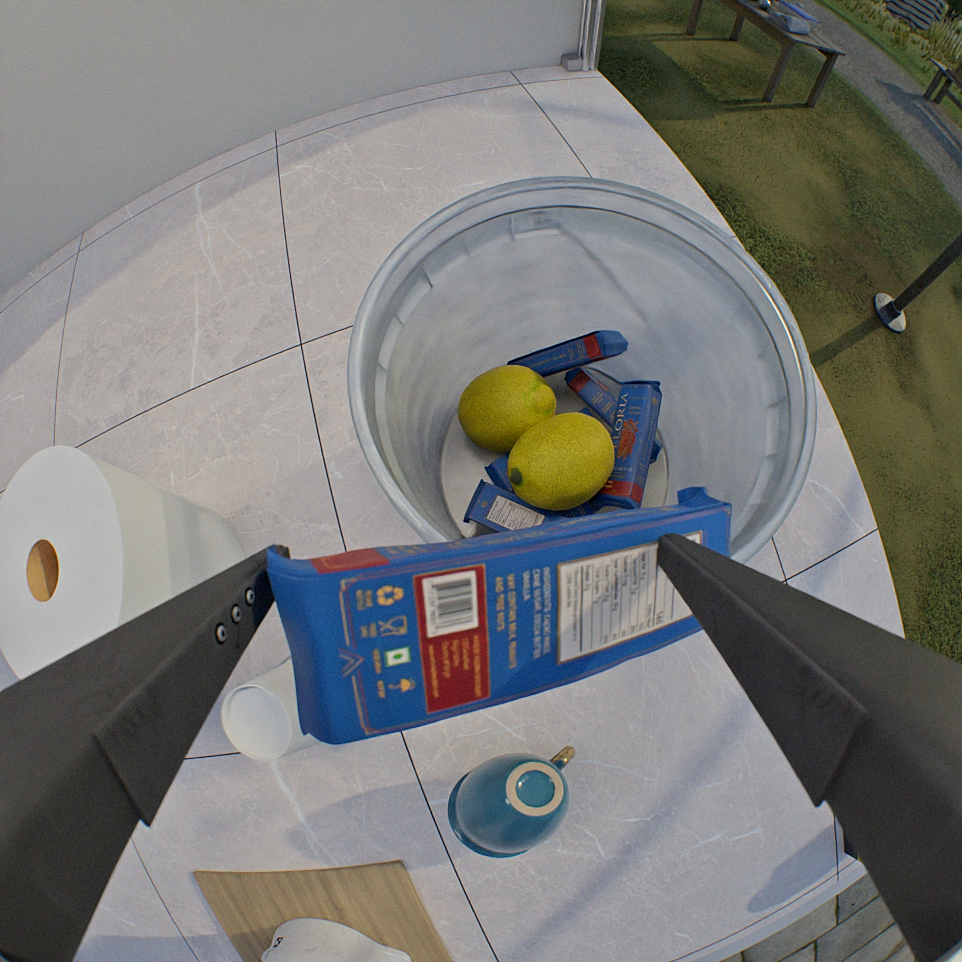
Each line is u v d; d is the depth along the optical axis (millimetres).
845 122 1752
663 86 1753
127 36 340
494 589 92
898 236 1528
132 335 556
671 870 381
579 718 431
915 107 1931
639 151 598
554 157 595
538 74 657
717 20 2040
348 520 484
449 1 496
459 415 452
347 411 512
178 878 383
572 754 382
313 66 550
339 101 636
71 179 514
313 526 484
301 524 485
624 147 601
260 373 528
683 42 1902
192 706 58
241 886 377
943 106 2035
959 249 934
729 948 343
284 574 82
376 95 648
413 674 87
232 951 355
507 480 451
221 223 595
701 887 372
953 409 1318
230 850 398
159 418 522
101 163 525
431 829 407
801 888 354
